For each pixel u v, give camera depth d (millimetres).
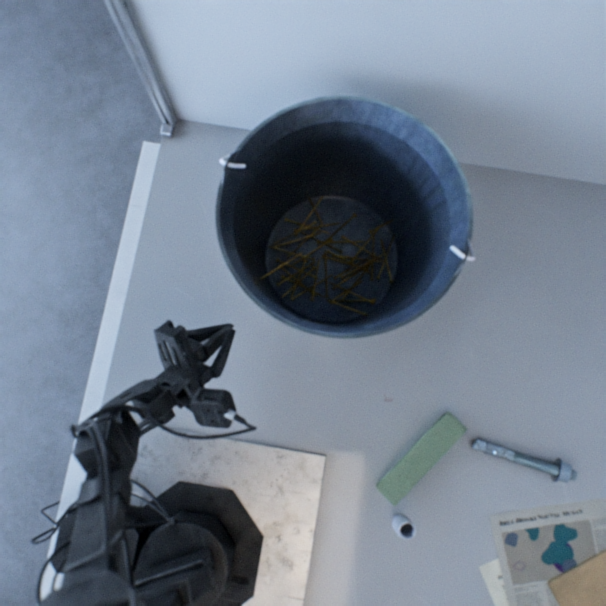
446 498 858
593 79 680
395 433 874
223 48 741
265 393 883
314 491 848
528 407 882
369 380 888
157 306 906
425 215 798
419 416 879
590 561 838
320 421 876
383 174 832
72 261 1823
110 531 485
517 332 903
